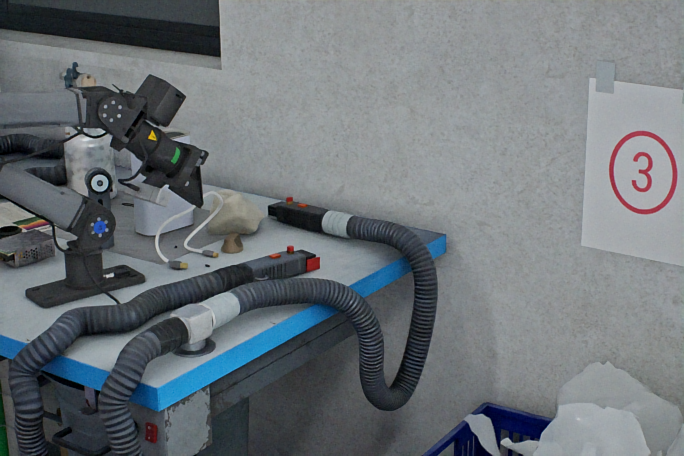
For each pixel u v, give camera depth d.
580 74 2.111
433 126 2.306
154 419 1.754
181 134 2.319
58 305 1.999
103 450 2.025
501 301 2.325
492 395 2.395
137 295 1.930
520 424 2.308
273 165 2.548
